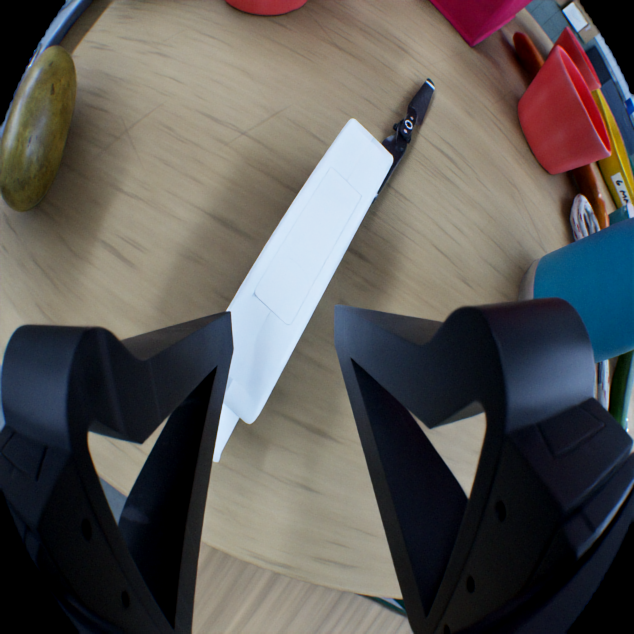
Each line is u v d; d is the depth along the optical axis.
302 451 0.162
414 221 0.204
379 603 0.278
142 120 0.159
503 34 0.319
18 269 0.120
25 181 0.090
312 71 0.199
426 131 0.222
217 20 0.184
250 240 0.170
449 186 0.220
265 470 0.155
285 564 0.150
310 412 0.167
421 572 0.051
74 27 0.143
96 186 0.146
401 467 0.068
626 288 0.121
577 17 1.127
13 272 0.118
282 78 0.191
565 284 0.175
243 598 0.238
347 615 0.263
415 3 0.257
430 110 0.228
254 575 0.246
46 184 0.109
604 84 1.222
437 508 0.061
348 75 0.208
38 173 0.097
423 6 0.260
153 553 0.050
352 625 0.262
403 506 0.062
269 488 0.154
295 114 0.190
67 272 0.135
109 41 0.156
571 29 1.359
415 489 0.064
